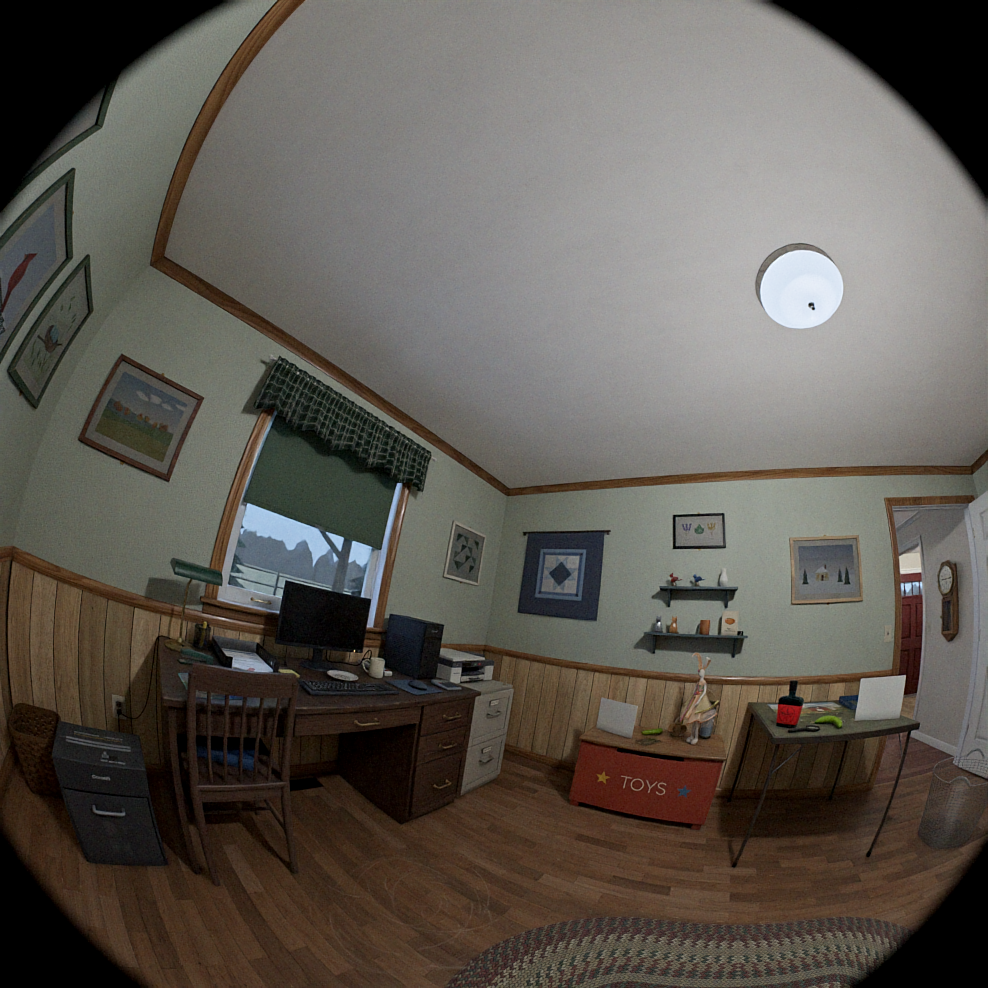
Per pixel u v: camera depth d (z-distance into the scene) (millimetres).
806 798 1023
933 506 981
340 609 1547
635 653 2156
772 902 367
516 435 2221
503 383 1706
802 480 1767
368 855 863
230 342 1154
